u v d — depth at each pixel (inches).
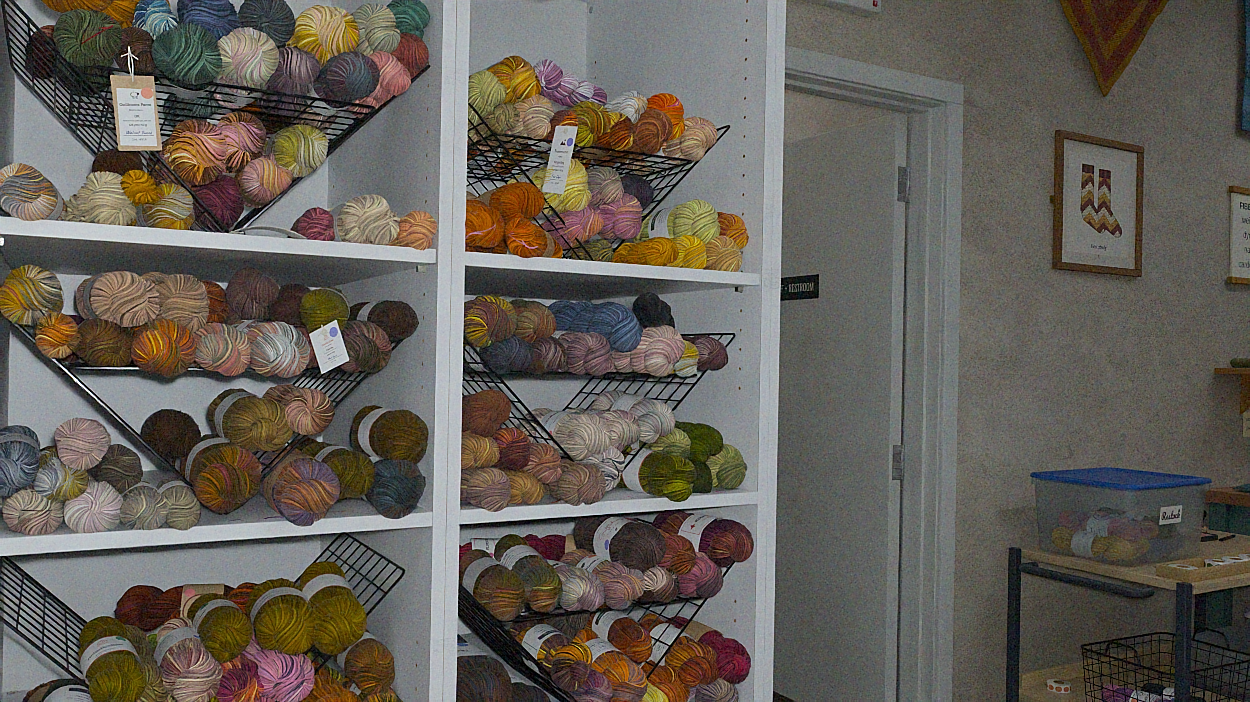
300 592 54.65
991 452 111.55
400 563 56.66
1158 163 126.74
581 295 76.10
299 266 55.62
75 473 44.22
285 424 49.22
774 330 63.20
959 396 108.91
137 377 67.34
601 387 80.76
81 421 44.21
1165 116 127.40
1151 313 126.24
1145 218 125.46
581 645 56.59
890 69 102.59
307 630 51.53
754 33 63.84
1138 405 125.04
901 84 103.38
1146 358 125.79
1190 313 130.49
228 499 46.66
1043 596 116.20
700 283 62.11
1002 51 111.94
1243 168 136.46
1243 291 136.70
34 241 45.33
